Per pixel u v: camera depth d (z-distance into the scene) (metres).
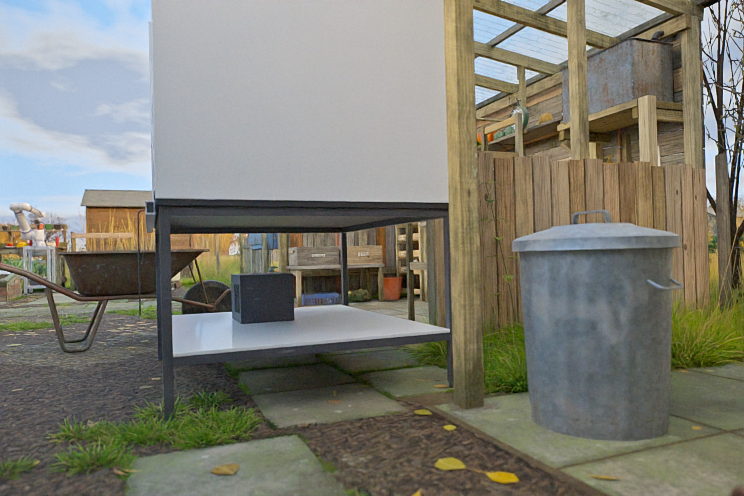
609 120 3.742
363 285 6.359
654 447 1.398
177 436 1.534
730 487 1.150
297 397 1.983
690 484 1.169
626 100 3.461
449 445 1.450
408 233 3.129
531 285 1.582
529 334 1.618
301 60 1.846
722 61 5.352
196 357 1.715
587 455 1.349
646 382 1.443
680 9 3.440
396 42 1.984
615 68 3.537
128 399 2.025
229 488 1.209
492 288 2.832
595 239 1.419
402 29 1.994
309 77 1.856
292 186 1.826
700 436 1.467
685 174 3.380
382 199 1.951
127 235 10.853
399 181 1.978
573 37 3.121
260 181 1.786
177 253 3.365
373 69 1.947
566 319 1.483
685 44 3.488
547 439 1.471
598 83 3.673
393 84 1.976
